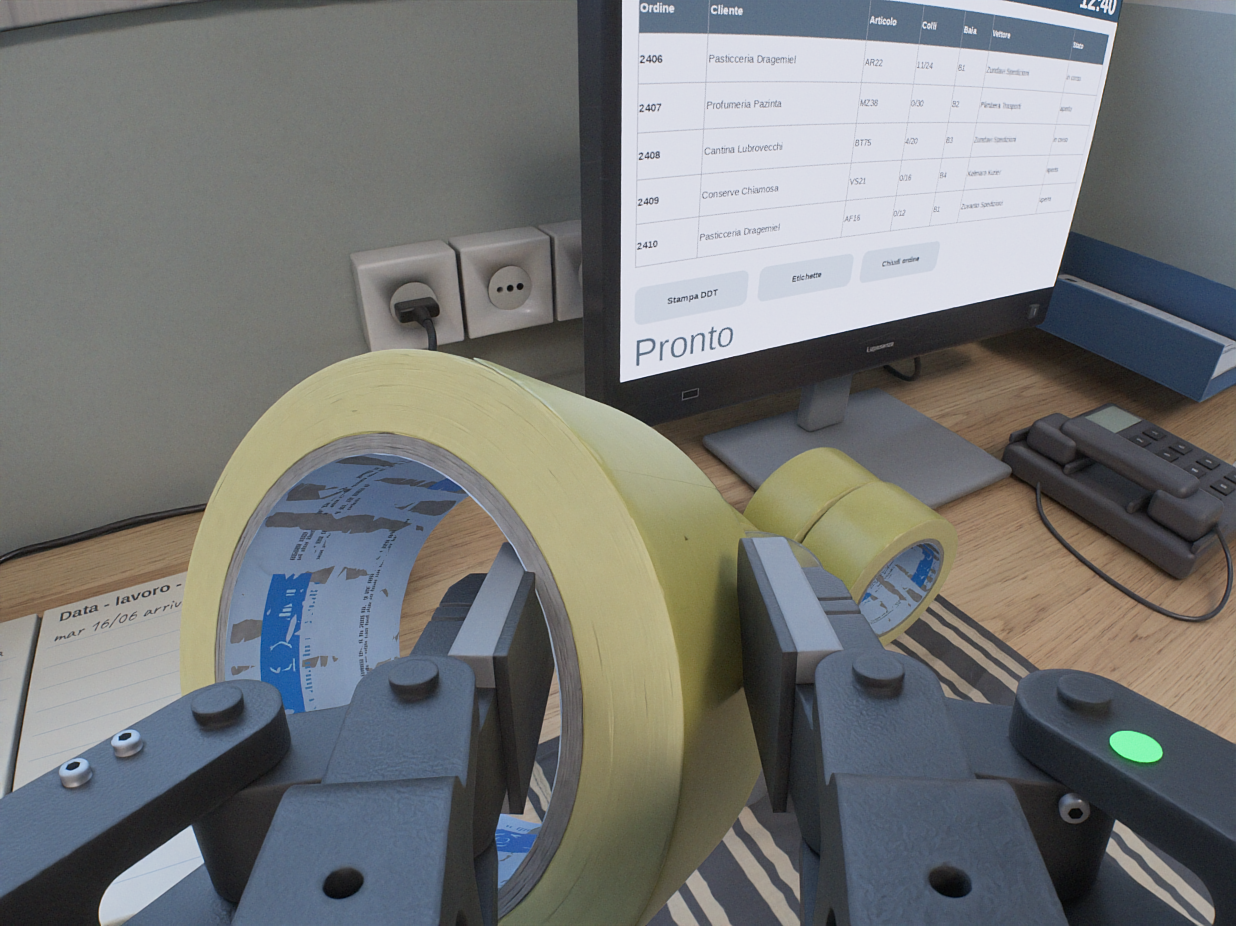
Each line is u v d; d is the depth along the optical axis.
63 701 0.416
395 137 0.563
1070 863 0.057
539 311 0.657
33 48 0.410
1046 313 0.718
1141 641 0.475
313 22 0.492
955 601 0.519
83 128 0.452
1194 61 0.786
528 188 0.638
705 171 0.448
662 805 0.085
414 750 0.058
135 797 0.051
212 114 0.491
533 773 0.402
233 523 0.129
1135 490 0.580
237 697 0.063
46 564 0.548
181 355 0.566
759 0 0.404
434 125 0.573
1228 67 0.750
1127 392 0.815
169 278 0.533
